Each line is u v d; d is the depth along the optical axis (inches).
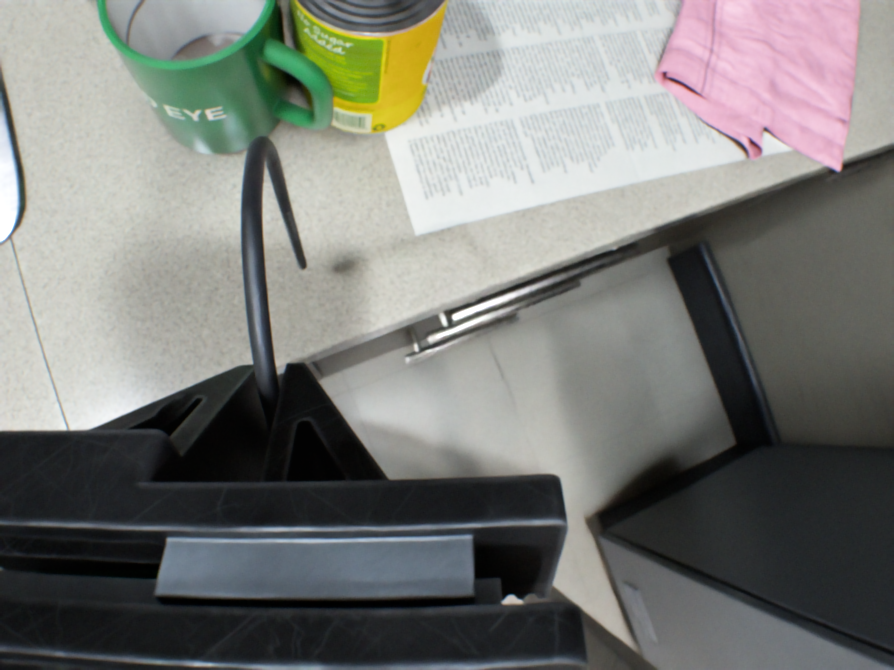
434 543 2.92
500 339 50.36
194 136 11.82
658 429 52.19
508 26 14.45
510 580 3.38
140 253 12.38
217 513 2.92
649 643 43.18
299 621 2.55
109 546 3.20
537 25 14.61
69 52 12.43
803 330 41.27
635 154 14.72
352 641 2.49
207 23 12.35
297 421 4.59
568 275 18.77
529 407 50.26
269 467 4.28
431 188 13.67
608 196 14.47
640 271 53.31
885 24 17.15
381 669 2.41
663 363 52.87
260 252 4.53
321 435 4.49
